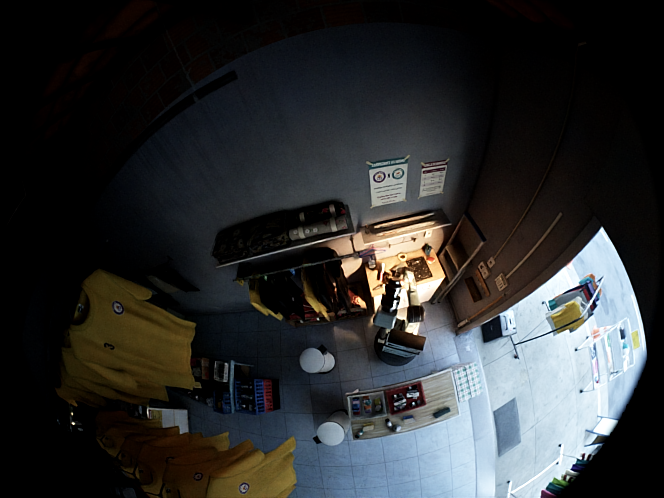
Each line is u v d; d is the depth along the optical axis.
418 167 1.234
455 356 1.945
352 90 0.793
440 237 1.988
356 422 1.407
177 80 0.514
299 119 0.903
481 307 1.597
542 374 1.152
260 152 1.028
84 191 0.652
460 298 2.097
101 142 0.496
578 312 0.673
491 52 0.449
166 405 1.714
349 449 1.517
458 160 1.178
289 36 0.512
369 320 2.597
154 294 2.184
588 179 0.261
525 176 0.755
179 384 0.549
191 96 0.201
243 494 0.211
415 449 1.314
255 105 0.788
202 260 1.808
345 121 0.943
